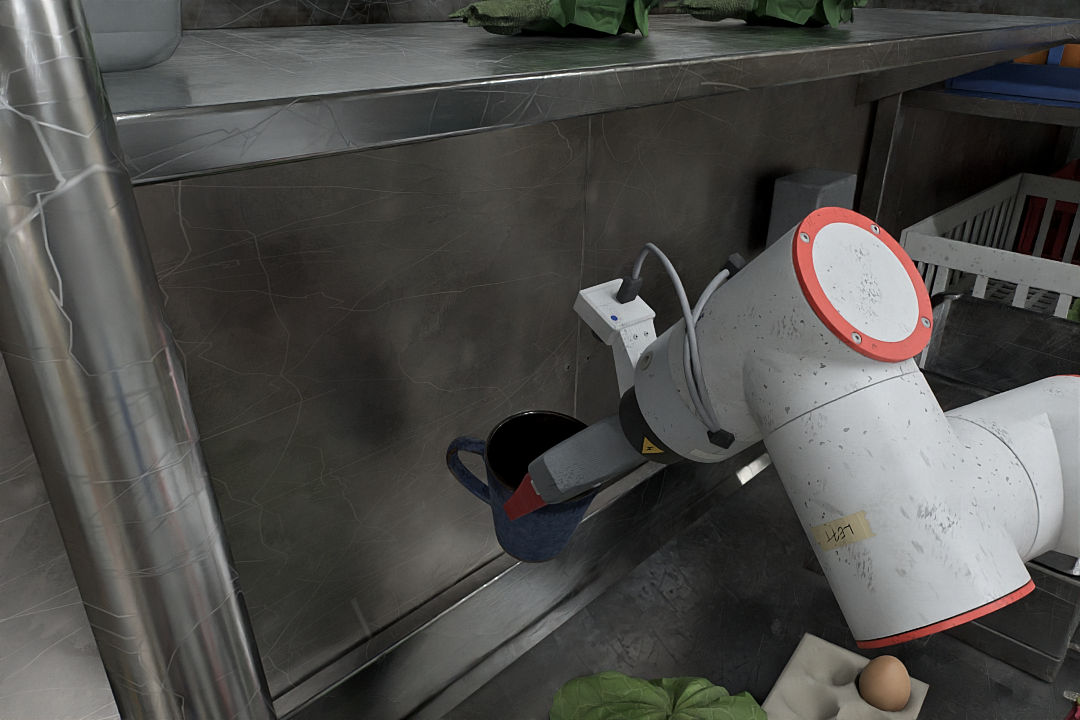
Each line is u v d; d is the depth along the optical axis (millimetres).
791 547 1026
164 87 264
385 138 285
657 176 845
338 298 598
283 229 549
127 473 85
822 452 382
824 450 381
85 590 90
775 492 1134
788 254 386
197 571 91
